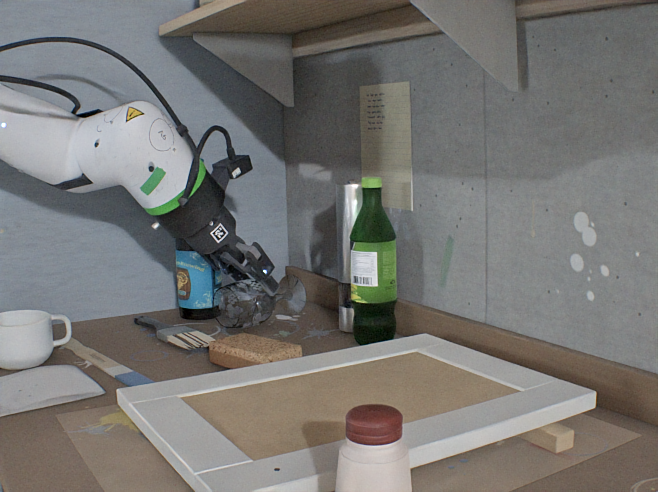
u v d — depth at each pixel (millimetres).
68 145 1020
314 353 1042
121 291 1299
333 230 1295
